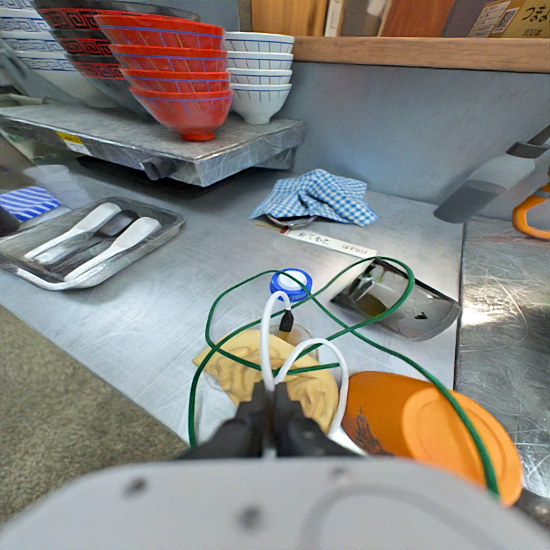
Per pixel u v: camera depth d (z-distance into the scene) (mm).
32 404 745
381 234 338
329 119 381
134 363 187
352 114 359
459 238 336
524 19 236
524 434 159
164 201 392
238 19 323
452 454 93
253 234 328
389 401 114
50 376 810
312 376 158
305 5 412
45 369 827
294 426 74
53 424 707
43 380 799
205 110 233
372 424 116
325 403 135
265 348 113
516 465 90
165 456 659
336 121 379
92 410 737
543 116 269
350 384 161
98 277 237
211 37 190
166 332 209
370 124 359
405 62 272
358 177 448
